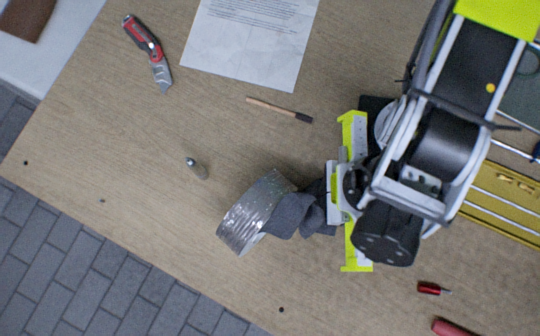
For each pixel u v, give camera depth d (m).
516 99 0.793
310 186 0.718
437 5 0.397
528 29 0.392
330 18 0.843
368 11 0.842
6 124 1.809
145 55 0.850
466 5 0.399
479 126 0.391
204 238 0.783
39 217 1.733
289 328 0.748
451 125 0.384
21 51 0.933
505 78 0.390
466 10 0.399
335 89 0.818
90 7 0.942
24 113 1.813
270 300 0.758
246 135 0.811
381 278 0.754
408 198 0.414
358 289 0.753
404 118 0.388
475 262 0.751
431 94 0.396
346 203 0.529
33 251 1.711
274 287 0.761
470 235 0.759
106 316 1.652
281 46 0.838
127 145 0.820
